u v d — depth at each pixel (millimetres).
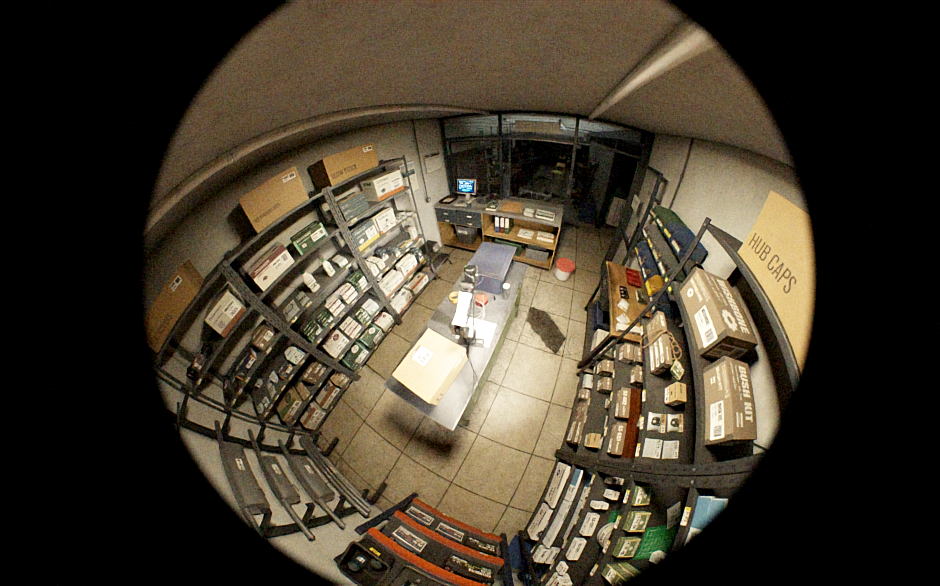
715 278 439
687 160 799
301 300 1224
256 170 695
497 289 1586
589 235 3889
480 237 3813
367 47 194
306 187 1211
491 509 875
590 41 186
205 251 443
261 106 170
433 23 166
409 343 2284
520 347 2165
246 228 776
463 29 206
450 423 917
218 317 466
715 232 362
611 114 1141
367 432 1420
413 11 111
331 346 1580
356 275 1797
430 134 2459
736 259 250
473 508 890
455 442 1414
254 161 559
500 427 1511
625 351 1039
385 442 1365
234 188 567
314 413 1264
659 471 240
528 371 1934
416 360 1044
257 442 439
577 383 1743
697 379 321
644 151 1516
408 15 121
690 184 821
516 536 618
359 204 1501
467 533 631
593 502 424
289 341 1298
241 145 262
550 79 588
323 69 202
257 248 918
